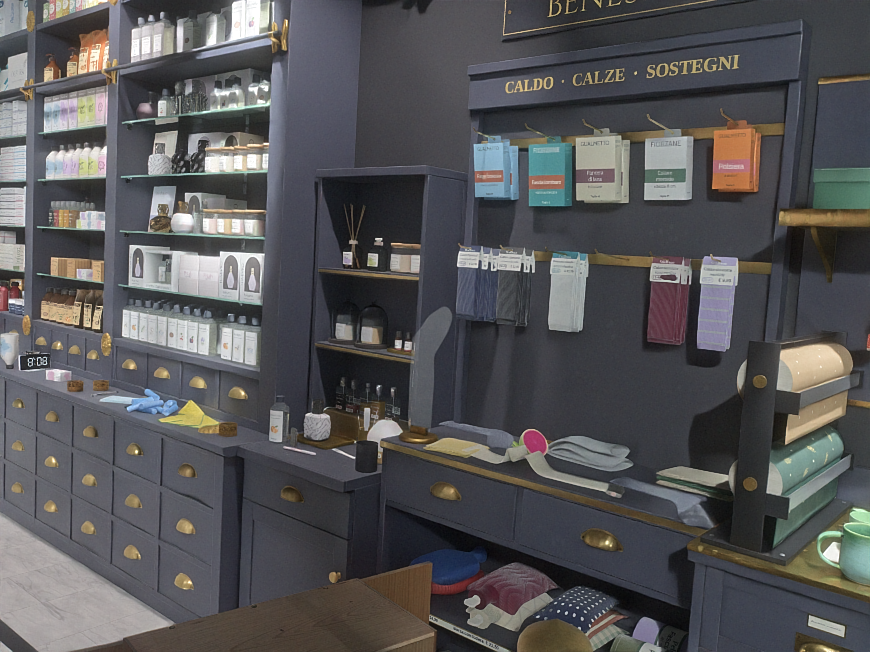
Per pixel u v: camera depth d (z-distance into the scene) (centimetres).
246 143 327.4
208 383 316.8
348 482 239.5
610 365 234.7
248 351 302.5
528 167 251.6
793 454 164.1
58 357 403.7
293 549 260.4
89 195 437.7
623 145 223.5
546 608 215.9
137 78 358.3
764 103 203.9
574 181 240.9
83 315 393.4
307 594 196.4
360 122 303.5
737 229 209.3
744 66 201.8
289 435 292.1
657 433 225.7
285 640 172.9
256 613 184.7
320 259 290.8
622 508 190.4
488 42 263.1
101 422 330.9
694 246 217.0
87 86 384.7
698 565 161.7
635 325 229.1
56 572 340.9
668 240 221.9
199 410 315.3
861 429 193.3
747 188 199.8
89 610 308.2
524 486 208.8
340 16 292.8
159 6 352.9
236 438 283.0
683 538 181.6
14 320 435.5
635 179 227.8
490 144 247.6
